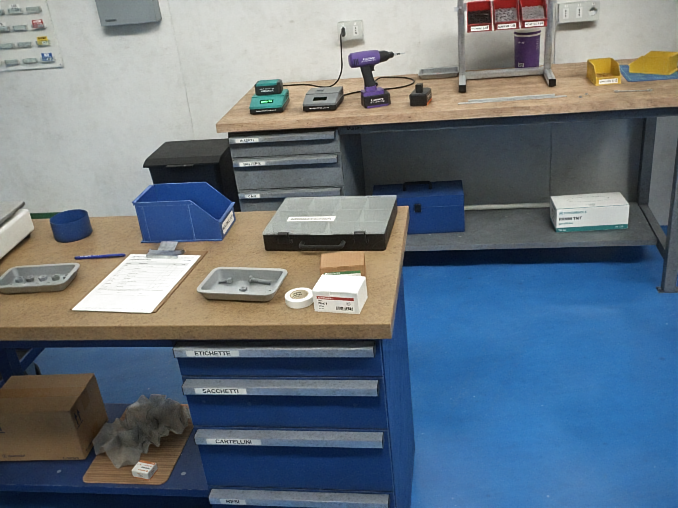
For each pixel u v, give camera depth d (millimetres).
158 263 1945
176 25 3741
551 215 3598
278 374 1723
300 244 1896
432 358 2984
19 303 1826
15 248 2144
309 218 1984
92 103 4005
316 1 3586
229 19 3688
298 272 1825
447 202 3548
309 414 1765
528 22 3053
